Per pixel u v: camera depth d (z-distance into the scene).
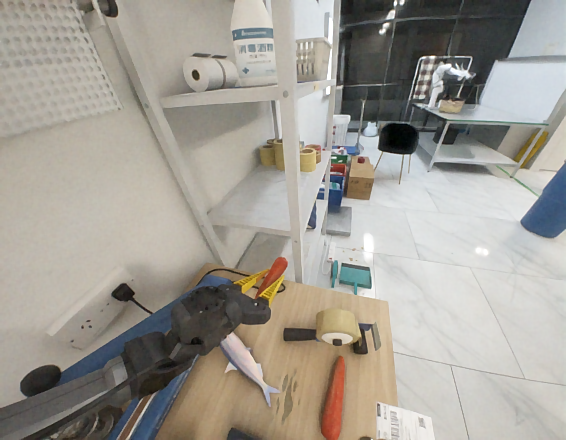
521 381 0.881
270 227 0.629
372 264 1.573
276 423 0.370
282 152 0.947
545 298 1.212
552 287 1.269
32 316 0.293
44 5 0.158
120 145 0.413
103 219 0.399
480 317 1.165
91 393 0.174
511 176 2.619
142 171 0.472
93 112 0.227
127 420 0.347
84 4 0.230
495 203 2.150
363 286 1.394
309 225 1.161
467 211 2.061
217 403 0.400
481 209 2.074
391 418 0.364
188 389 0.421
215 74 0.531
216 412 0.387
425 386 0.920
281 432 0.359
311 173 0.953
